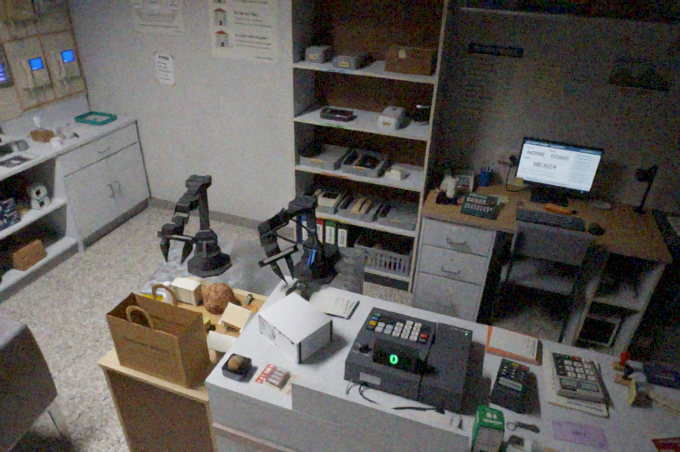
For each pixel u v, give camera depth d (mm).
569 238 2360
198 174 3792
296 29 2684
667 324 2643
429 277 2857
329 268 2290
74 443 2183
